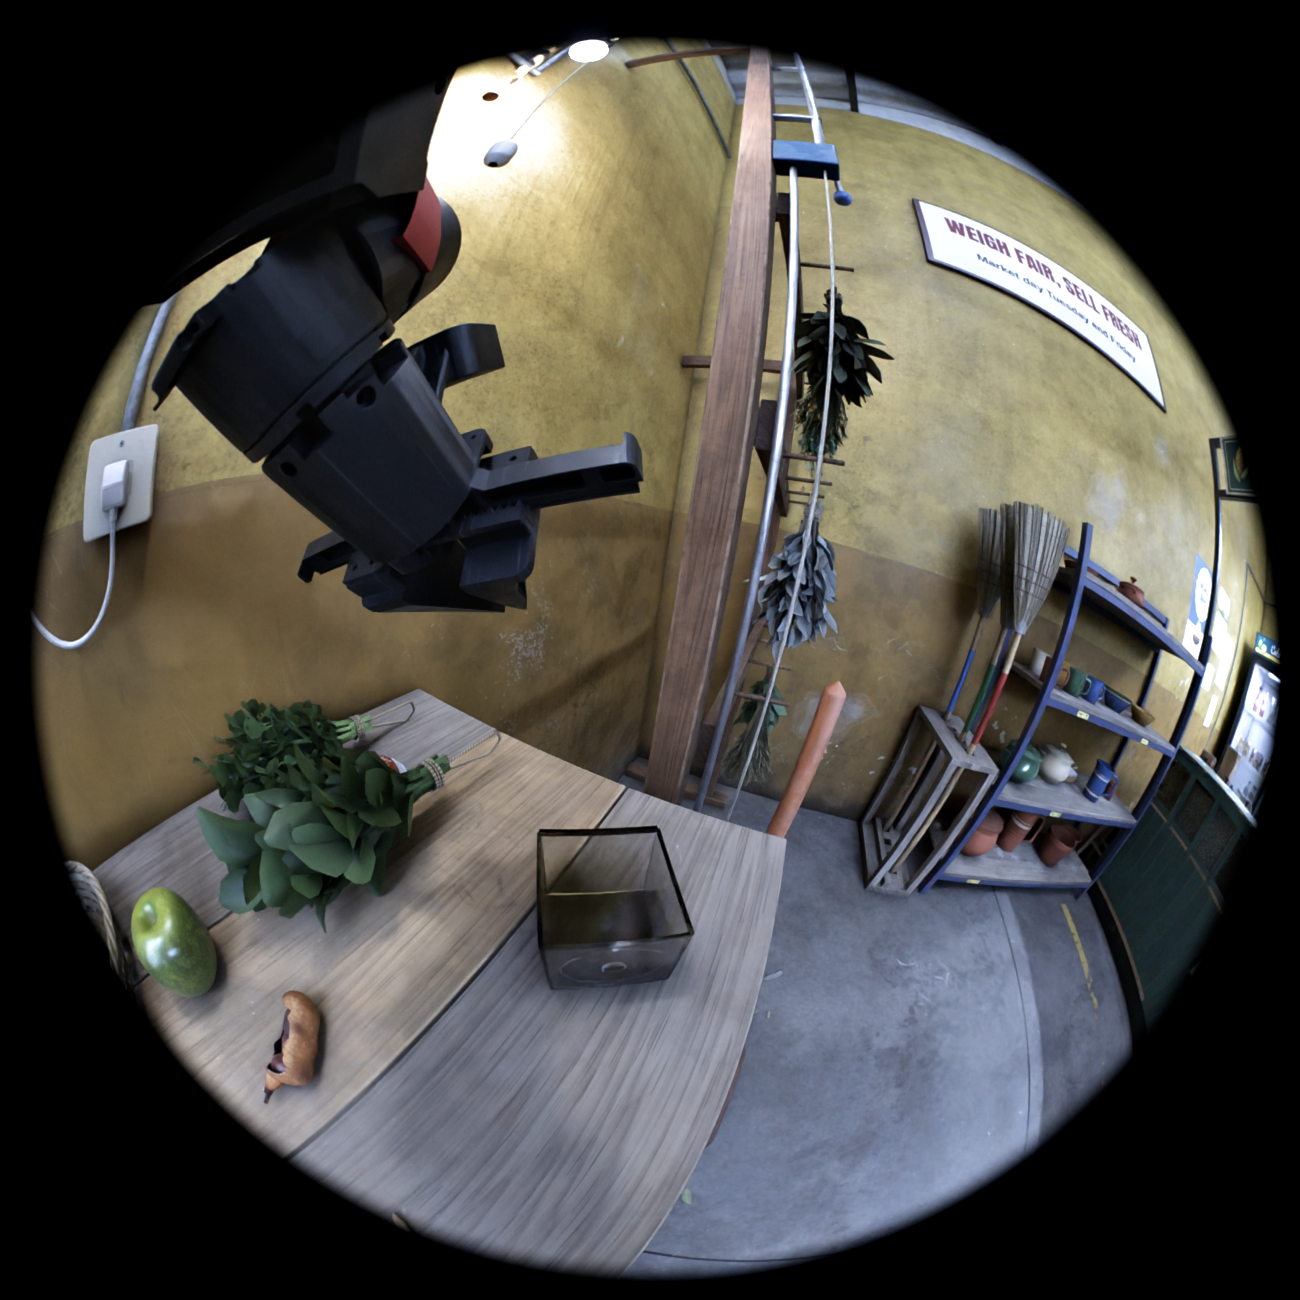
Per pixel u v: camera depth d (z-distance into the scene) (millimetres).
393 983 120
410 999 116
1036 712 662
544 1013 137
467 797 296
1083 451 530
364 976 114
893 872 1008
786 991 674
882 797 1248
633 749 1608
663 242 572
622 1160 50
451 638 517
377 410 59
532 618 707
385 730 353
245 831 101
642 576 1190
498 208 203
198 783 147
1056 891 722
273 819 115
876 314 744
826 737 344
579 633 904
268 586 225
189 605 136
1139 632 542
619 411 756
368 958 128
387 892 181
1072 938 447
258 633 224
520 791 321
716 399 275
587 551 832
